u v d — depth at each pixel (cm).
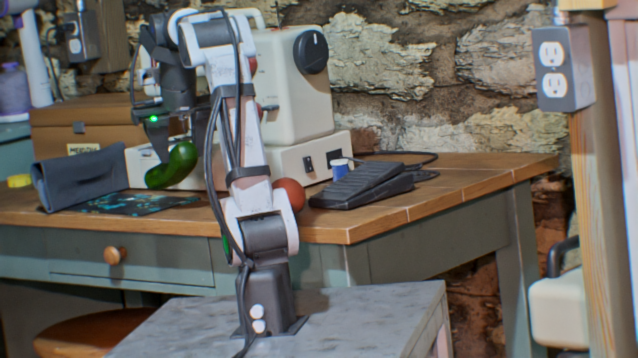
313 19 317.0
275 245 219.2
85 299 352.4
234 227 218.1
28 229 294.5
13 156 337.3
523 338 280.2
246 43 225.2
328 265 245.9
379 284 239.9
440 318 232.8
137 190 294.4
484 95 294.5
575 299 239.6
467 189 258.8
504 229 276.2
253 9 282.6
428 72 301.1
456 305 309.2
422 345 217.6
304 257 251.0
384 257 252.5
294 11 320.1
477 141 294.7
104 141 316.9
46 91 353.4
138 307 332.1
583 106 200.8
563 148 284.3
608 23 202.7
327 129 278.0
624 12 199.9
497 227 274.7
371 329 215.6
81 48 344.2
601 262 207.0
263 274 217.2
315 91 275.6
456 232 266.2
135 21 350.0
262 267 218.8
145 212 269.2
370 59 307.1
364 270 246.5
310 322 223.2
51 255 291.5
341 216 246.8
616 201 208.1
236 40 226.1
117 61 348.3
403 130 307.0
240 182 219.7
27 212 285.7
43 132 327.2
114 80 354.5
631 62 201.2
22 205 293.8
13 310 337.8
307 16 317.7
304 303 234.2
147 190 293.0
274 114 272.2
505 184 266.5
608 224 206.8
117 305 359.3
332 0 313.2
